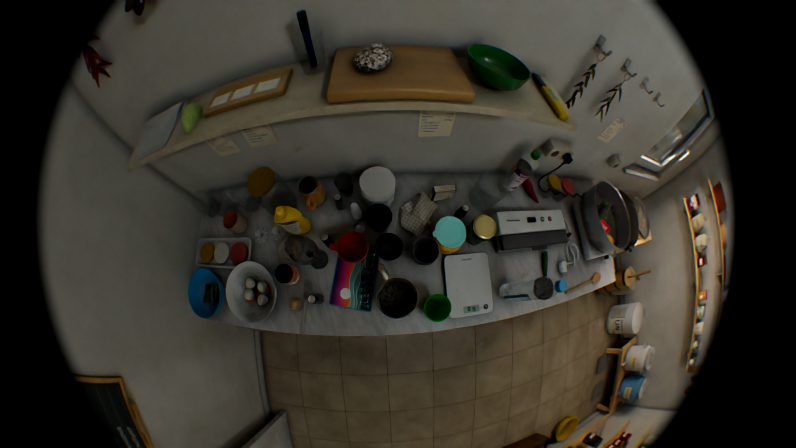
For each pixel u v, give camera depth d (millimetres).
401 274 739
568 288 701
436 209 817
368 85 302
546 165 794
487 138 657
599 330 1317
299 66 364
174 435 260
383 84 303
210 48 264
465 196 836
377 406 1237
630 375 754
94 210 247
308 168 791
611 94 344
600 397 1001
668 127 293
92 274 211
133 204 467
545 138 624
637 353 757
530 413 1117
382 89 298
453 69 324
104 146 261
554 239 713
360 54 292
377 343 1411
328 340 1413
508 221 736
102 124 218
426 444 1094
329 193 839
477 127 609
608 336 1273
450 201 828
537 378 1243
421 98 314
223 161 666
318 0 242
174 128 329
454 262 734
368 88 299
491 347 1377
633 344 937
